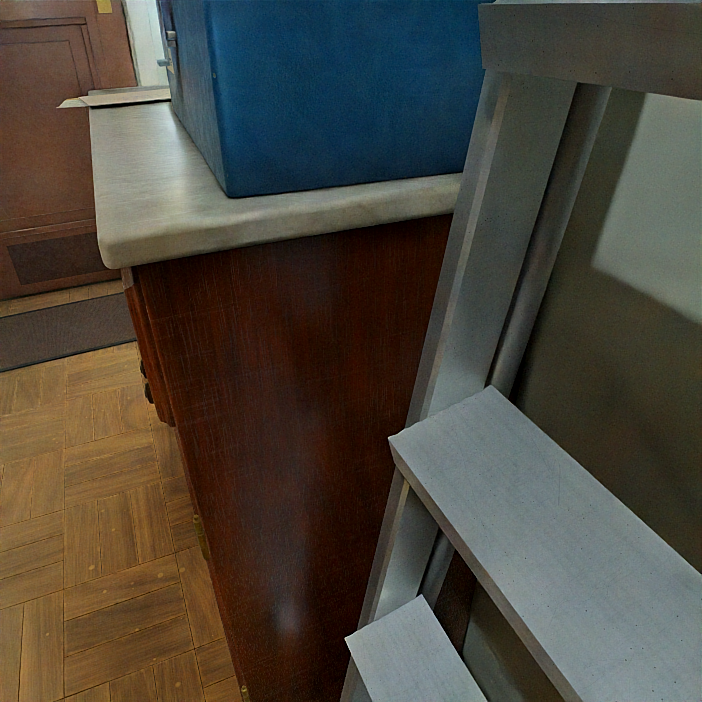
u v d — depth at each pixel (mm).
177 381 334
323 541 481
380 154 330
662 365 353
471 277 278
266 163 308
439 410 326
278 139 304
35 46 1612
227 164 302
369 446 440
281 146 306
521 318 315
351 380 394
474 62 321
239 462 390
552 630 217
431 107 326
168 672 839
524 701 637
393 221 332
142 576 988
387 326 382
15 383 1517
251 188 313
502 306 300
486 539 255
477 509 270
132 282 317
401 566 411
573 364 433
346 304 357
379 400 417
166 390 360
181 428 354
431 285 379
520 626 230
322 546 484
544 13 175
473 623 723
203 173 367
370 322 374
